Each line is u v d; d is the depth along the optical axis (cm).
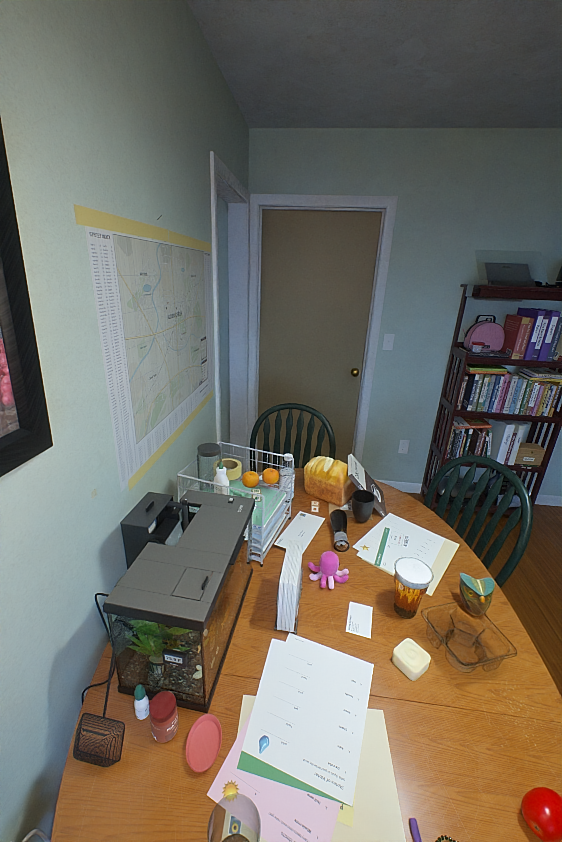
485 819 65.2
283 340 281.0
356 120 210.6
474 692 85.2
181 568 80.8
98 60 79.0
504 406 244.4
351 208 241.3
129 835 61.8
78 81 73.4
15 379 60.6
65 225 72.8
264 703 80.9
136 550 92.5
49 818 82.1
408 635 98.1
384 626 100.4
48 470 73.3
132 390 105.0
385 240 239.8
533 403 241.7
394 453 294.8
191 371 154.6
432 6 120.1
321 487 153.2
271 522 127.6
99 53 79.2
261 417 198.7
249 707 80.3
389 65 154.5
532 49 140.4
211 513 99.5
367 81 167.9
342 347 277.7
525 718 80.5
